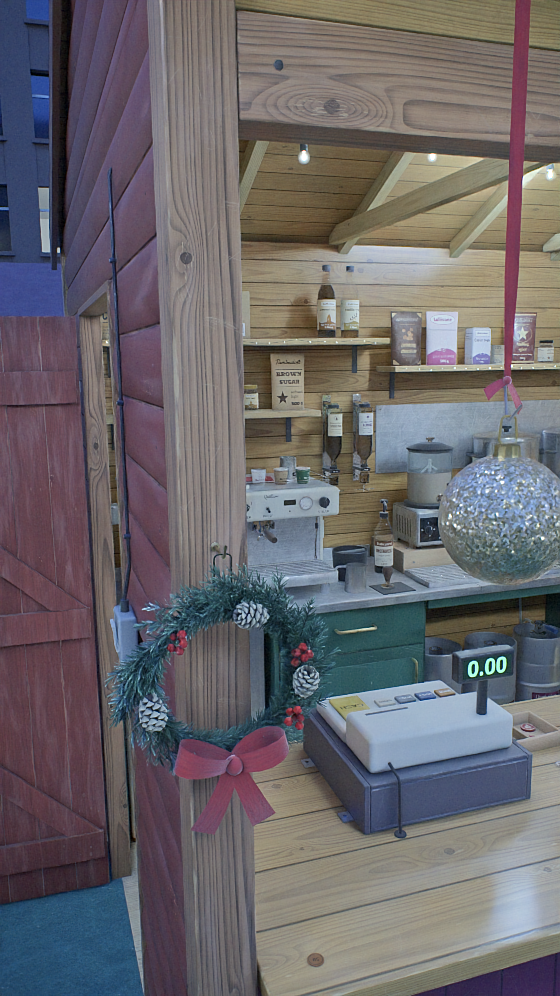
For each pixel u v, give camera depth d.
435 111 1.001
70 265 2.716
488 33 1.025
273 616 0.970
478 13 1.016
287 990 1.109
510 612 4.048
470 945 1.190
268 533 2.960
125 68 1.168
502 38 1.032
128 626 1.503
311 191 3.050
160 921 1.491
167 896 1.367
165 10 0.879
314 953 1.175
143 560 1.359
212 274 0.945
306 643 1.006
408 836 1.462
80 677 2.603
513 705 2.005
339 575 3.314
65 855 2.675
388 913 1.260
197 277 0.940
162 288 0.984
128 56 1.129
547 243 3.711
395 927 1.229
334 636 3.073
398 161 2.837
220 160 0.925
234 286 0.956
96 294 1.807
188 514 0.986
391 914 1.258
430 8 0.994
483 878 1.342
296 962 1.161
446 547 0.471
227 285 0.953
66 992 2.298
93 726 2.645
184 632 0.920
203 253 0.937
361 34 0.955
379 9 0.974
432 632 3.918
